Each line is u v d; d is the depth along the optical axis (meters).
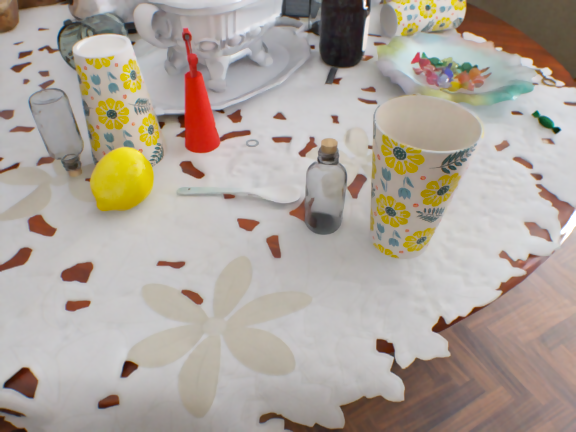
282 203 0.497
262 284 0.426
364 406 1.146
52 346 0.372
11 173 0.538
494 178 0.547
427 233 0.424
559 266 1.494
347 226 0.483
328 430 1.102
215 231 0.474
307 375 0.363
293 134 0.607
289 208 0.502
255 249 0.457
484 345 1.277
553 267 1.491
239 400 0.357
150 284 0.423
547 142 0.608
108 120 0.496
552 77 0.748
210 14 0.569
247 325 0.388
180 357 0.363
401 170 0.367
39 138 0.592
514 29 0.900
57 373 0.352
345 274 0.436
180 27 0.592
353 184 0.535
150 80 0.699
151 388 0.349
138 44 0.808
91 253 0.449
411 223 0.408
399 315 0.400
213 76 0.660
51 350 0.369
